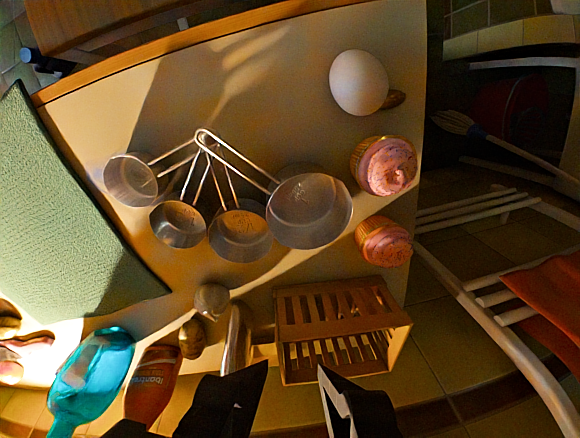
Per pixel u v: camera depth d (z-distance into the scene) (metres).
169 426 0.383
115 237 0.243
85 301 0.297
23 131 0.178
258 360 0.387
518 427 0.247
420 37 0.165
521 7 0.494
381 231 0.220
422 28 0.162
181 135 0.197
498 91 0.847
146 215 0.236
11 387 0.497
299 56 0.171
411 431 0.300
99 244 0.247
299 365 0.308
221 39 0.162
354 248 0.275
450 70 0.921
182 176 0.217
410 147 0.179
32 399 0.462
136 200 0.211
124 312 0.318
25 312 0.315
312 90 0.184
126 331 0.343
